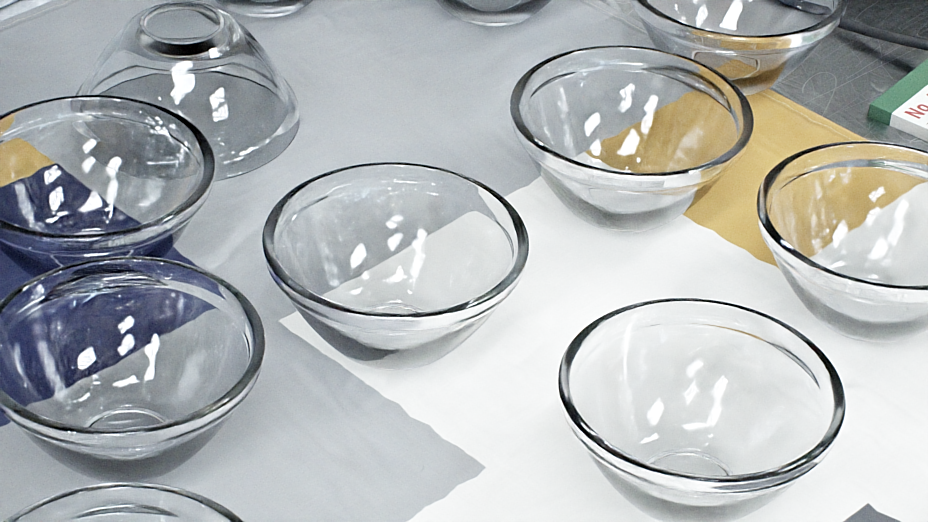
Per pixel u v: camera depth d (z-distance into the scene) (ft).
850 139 3.449
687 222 3.255
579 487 2.792
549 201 3.282
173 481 2.768
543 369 2.973
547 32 3.663
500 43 3.629
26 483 2.754
